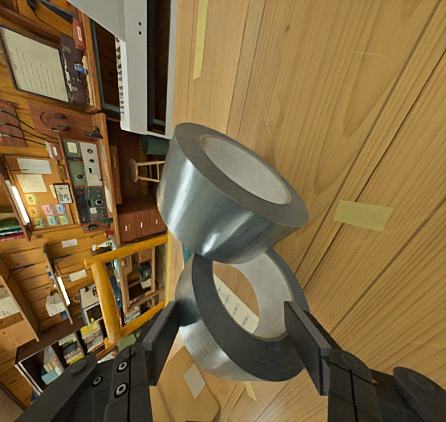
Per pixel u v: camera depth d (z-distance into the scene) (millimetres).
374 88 91
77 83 1232
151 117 854
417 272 92
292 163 132
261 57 135
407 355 101
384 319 106
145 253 2454
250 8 134
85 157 1555
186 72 208
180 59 213
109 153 1392
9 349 1778
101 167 1669
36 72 1298
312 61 110
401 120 86
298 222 78
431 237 86
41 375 2171
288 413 184
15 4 1142
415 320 96
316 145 117
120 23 602
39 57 1278
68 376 55
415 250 91
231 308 227
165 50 1615
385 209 96
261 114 144
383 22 85
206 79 185
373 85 91
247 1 135
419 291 93
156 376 70
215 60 170
